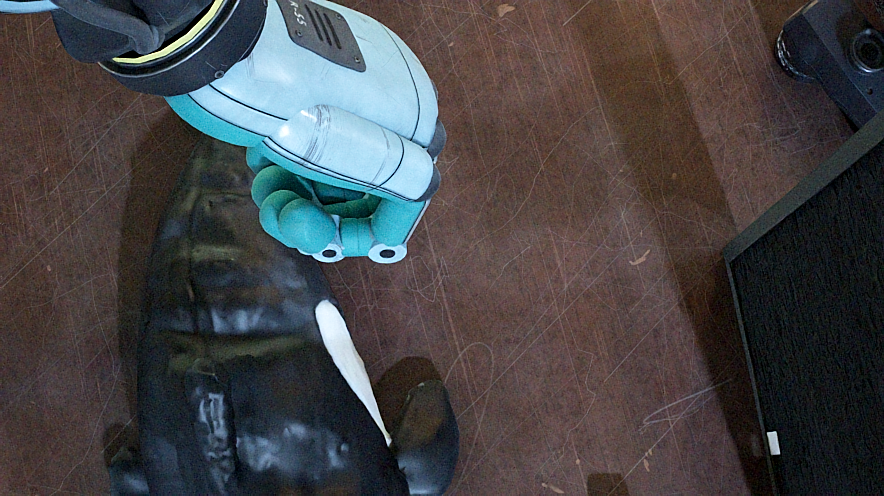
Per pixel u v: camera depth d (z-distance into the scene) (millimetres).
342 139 411
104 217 725
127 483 670
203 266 633
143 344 644
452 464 673
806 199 553
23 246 720
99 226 724
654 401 706
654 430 702
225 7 360
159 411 620
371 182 427
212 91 379
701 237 726
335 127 409
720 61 750
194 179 672
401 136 440
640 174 734
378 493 640
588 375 708
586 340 713
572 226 727
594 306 717
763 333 676
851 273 515
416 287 718
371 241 477
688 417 704
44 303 713
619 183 733
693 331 714
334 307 667
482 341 712
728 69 749
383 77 435
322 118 405
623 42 752
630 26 754
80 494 689
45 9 317
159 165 732
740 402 706
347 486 627
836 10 680
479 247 724
